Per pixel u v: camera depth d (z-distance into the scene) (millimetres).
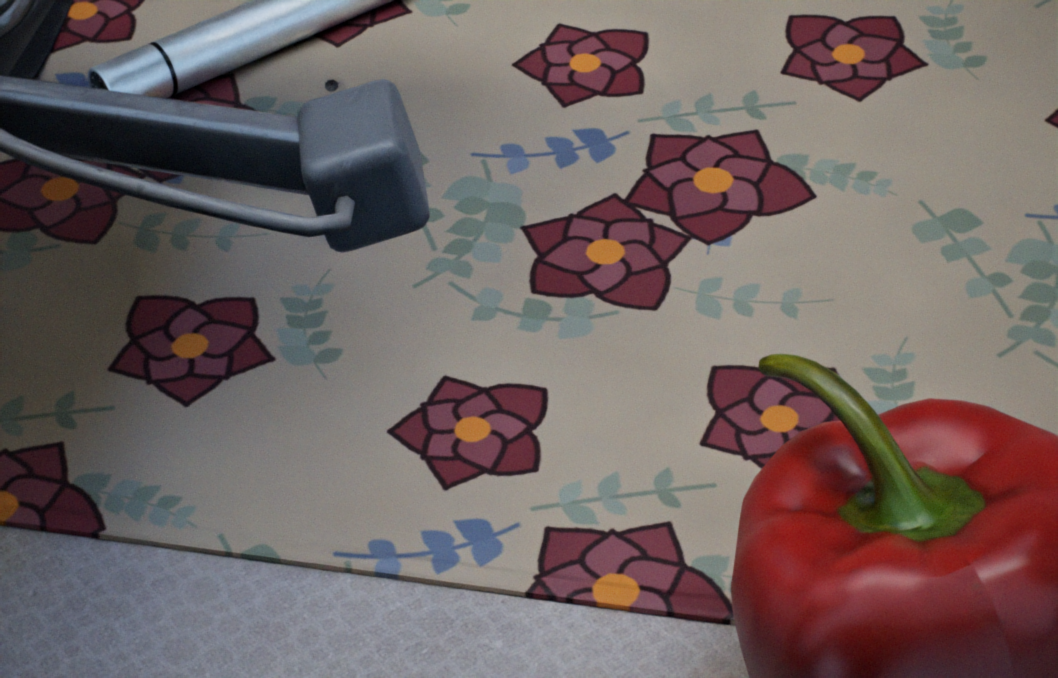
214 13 794
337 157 436
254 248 715
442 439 660
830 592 535
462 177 735
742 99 758
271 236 718
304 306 697
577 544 633
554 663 609
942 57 770
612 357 680
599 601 620
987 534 539
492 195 729
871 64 768
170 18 792
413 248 713
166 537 638
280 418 667
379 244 715
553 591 622
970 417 574
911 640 531
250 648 614
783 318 690
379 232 443
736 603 554
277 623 619
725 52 774
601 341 685
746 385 672
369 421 665
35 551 638
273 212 434
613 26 784
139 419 667
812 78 764
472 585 624
